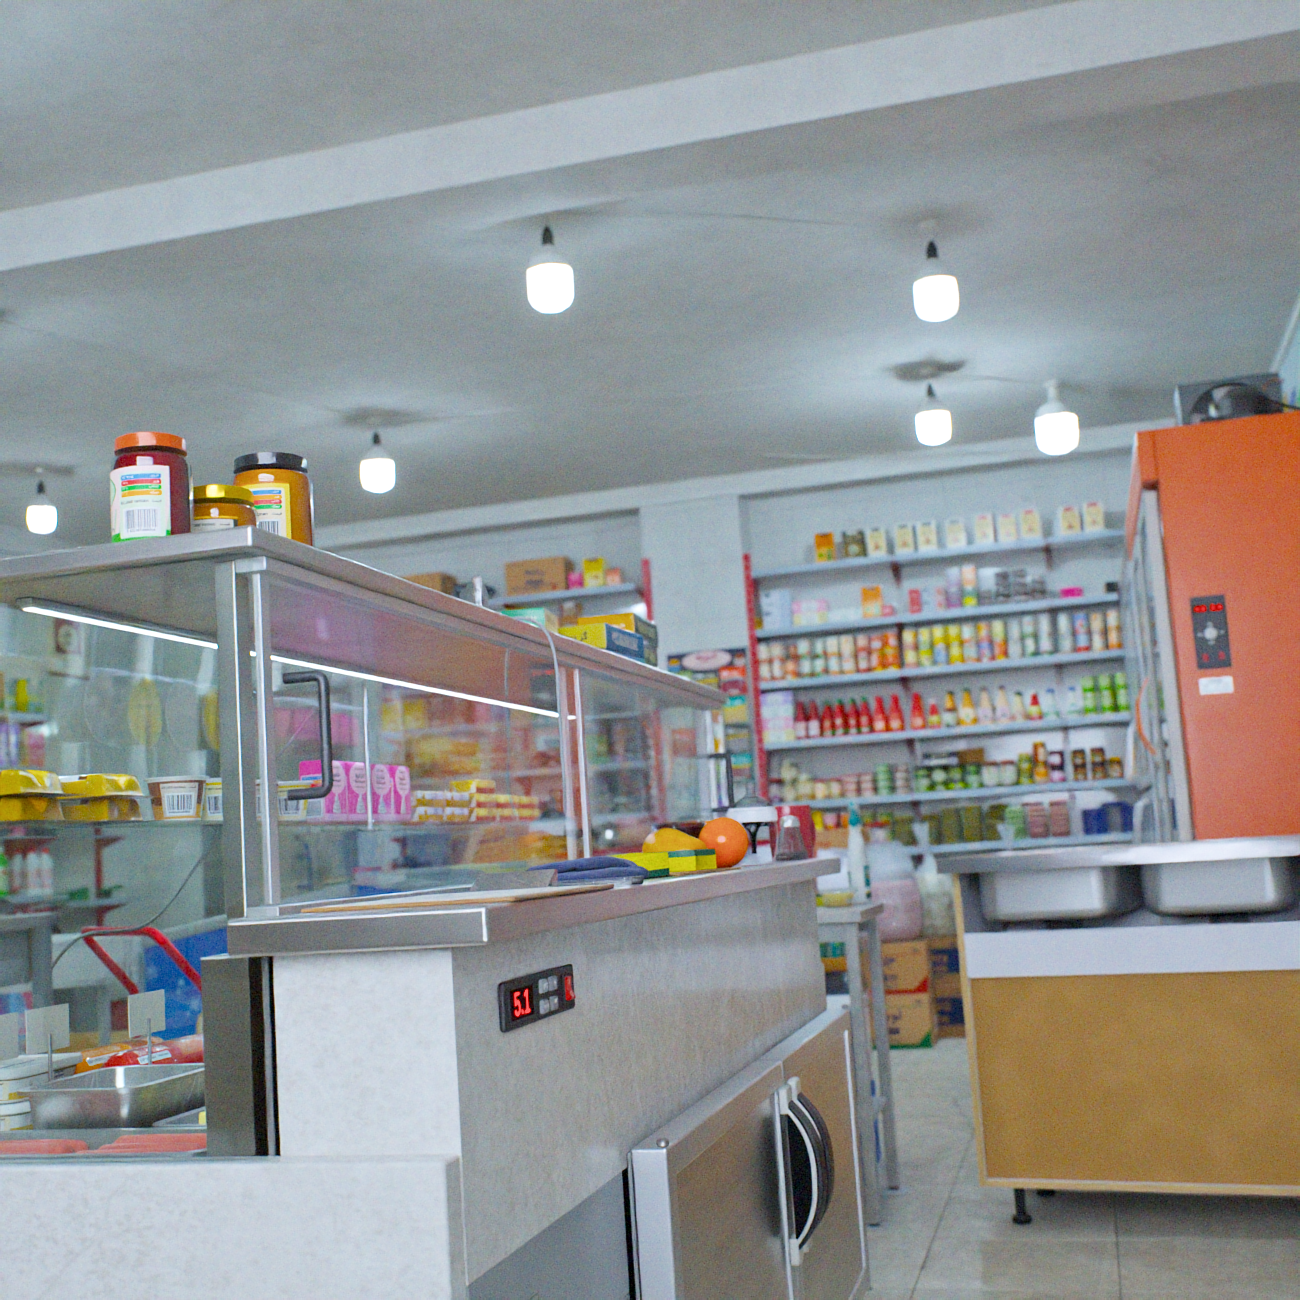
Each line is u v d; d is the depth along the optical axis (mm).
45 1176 1304
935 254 5638
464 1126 1258
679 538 9383
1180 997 3532
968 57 4259
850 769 9306
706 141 4455
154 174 4866
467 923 1226
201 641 1744
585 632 2596
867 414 8172
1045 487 9163
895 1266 3419
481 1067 1303
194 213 4867
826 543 9248
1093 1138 3587
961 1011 7127
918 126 4448
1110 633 8697
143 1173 1280
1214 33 4091
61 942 4849
